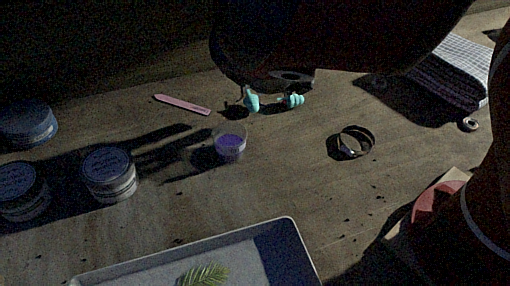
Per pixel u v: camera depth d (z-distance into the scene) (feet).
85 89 2.227
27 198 1.599
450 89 2.337
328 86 2.446
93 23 1.949
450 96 2.366
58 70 2.067
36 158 1.941
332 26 0.946
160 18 2.077
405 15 0.894
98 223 1.713
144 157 1.979
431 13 0.863
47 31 1.884
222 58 1.358
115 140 2.048
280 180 1.921
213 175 1.922
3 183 1.618
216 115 2.216
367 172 1.985
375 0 0.926
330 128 2.190
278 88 1.571
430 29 0.886
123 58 2.173
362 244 1.707
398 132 2.194
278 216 1.780
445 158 2.078
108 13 1.941
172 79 2.415
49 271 1.556
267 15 0.935
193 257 1.610
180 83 2.393
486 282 1.392
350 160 2.034
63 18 1.868
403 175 1.984
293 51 1.003
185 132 2.112
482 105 2.265
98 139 2.047
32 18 1.809
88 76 2.170
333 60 1.017
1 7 1.723
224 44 1.045
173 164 1.957
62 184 1.843
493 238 1.337
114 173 1.681
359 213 1.815
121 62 2.187
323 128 2.187
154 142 2.052
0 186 1.607
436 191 1.810
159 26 2.111
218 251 1.636
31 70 2.004
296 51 1.002
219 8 0.973
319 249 1.680
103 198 1.731
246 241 1.670
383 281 1.597
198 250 1.605
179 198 1.821
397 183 1.947
